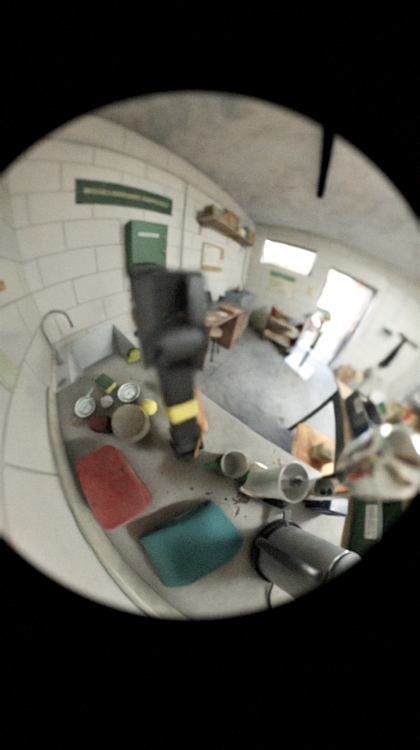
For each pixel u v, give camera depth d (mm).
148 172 399
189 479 267
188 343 148
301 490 125
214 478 270
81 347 885
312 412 866
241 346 2450
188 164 468
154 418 418
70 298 666
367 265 704
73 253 508
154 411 401
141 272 101
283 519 125
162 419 419
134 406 360
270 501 175
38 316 481
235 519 166
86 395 435
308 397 1502
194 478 270
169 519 167
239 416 1326
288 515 129
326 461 542
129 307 1146
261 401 1486
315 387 1662
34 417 203
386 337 787
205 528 131
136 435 294
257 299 2837
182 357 156
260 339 2765
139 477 250
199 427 387
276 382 1753
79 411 358
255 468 265
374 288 780
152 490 228
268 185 582
